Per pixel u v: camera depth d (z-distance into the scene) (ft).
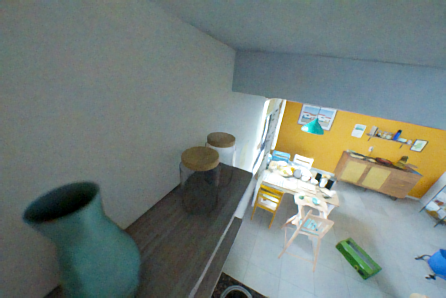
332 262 6.702
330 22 0.821
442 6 0.520
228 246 2.010
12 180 0.523
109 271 0.545
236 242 7.306
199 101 1.606
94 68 0.678
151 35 0.893
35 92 0.524
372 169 11.082
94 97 0.713
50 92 0.562
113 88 0.785
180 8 0.878
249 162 5.759
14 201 0.540
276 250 7.086
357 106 1.696
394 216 9.722
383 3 0.571
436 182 10.553
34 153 0.564
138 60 0.868
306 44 1.323
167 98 1.177
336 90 1.731
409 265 6.729
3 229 0.528
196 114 1.624
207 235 1.140
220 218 1.299
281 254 6.632
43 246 0.659
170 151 1.391
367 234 8.249
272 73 1.973
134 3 0.748
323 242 7.631
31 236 0.611
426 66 1.324
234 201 1.504
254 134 5.157
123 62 0.792
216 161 1.148
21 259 0.594
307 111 12.917
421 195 11.311
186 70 1.282
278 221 8.704
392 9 0.598
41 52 0.509
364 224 8.912
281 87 1.992
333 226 8.632
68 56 0.581
